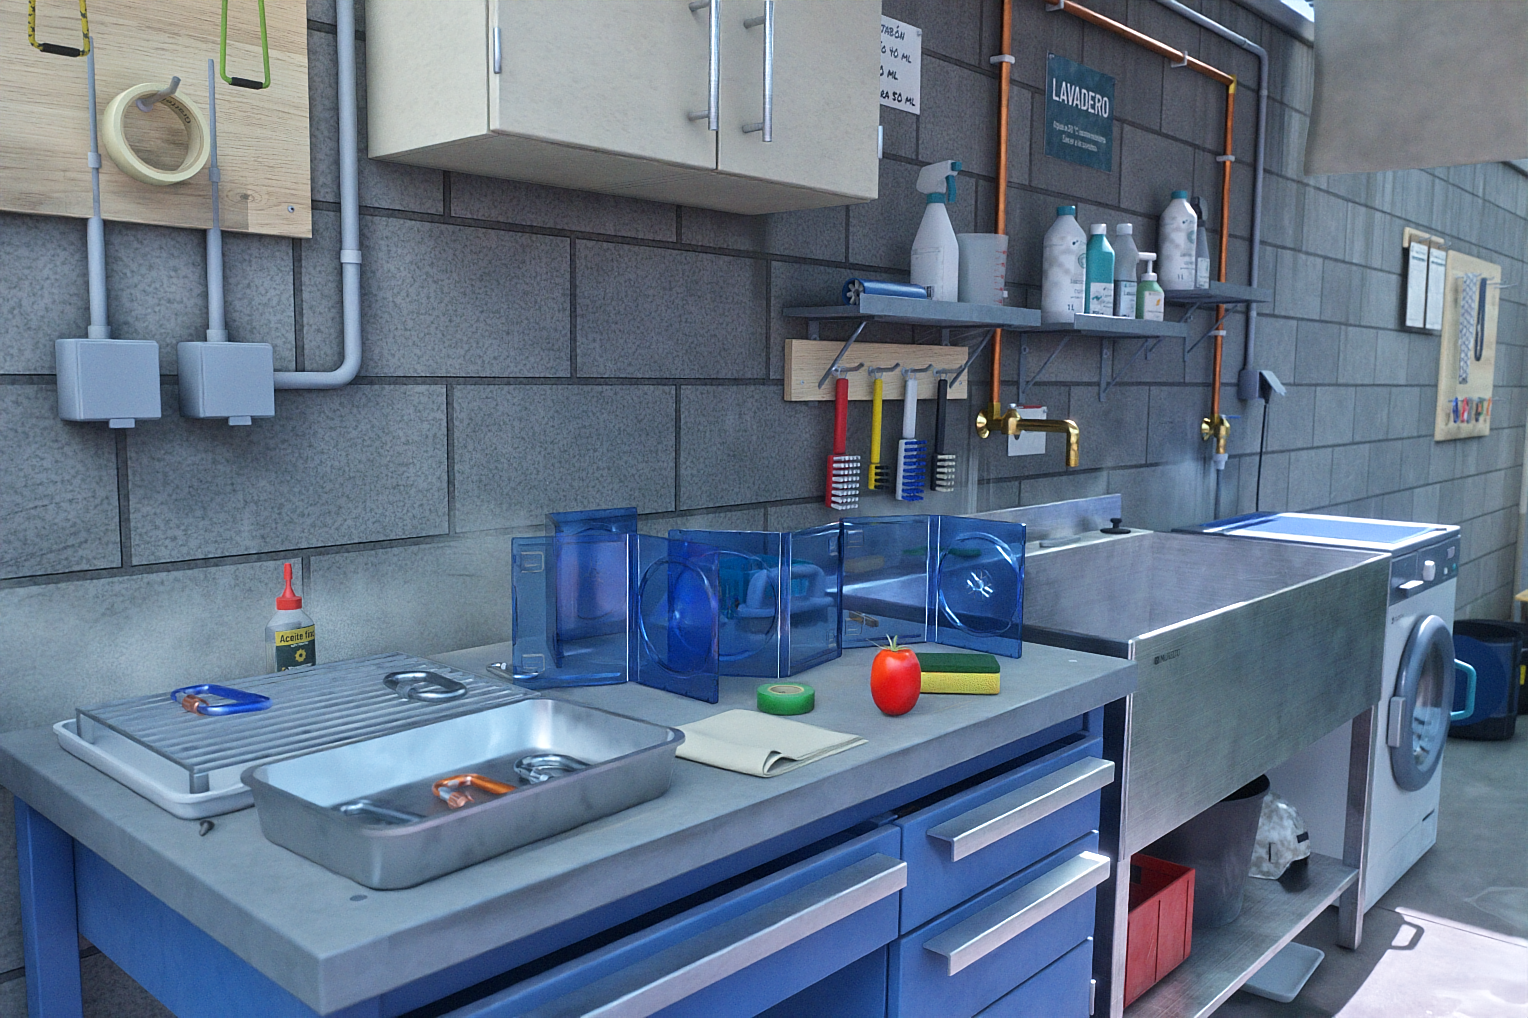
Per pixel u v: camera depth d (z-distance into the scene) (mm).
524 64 1300
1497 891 2946
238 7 1310
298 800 869
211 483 1351
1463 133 3162
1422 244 4553
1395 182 4349
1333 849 2817
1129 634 2835
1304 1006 2394
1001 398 2533
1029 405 2476
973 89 2366
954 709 1316
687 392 1873
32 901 1183
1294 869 2592
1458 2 3136
